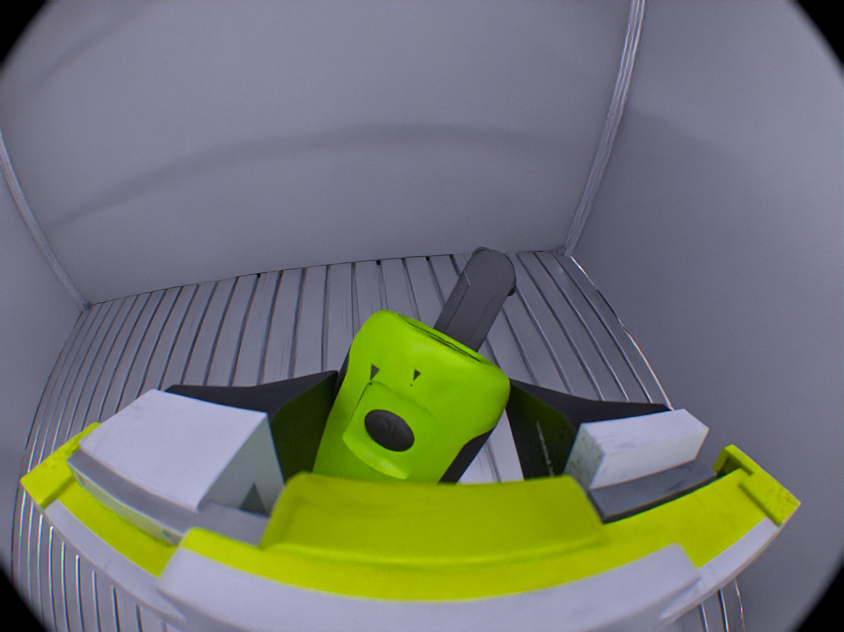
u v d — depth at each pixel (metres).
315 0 0.210
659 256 0.372
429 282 0.520
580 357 0.426
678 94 0.239
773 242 0.168
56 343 0.313
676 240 0.331
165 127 0.269
